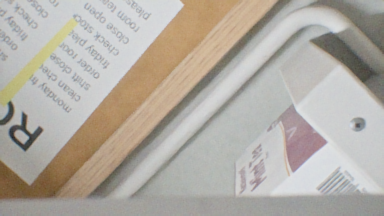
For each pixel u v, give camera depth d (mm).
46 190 490
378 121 293
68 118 474
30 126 479
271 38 439
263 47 441
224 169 486
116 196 479
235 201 57
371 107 292
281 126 417
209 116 459
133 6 449
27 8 458
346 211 54
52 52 464
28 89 472
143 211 55
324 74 299
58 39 461
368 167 298
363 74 457
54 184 488
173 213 55
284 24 436
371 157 297
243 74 446
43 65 467
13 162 487
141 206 56
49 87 470
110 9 452
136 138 464
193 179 491
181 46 452
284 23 436
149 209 56
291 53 460
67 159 482
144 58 457
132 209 56
